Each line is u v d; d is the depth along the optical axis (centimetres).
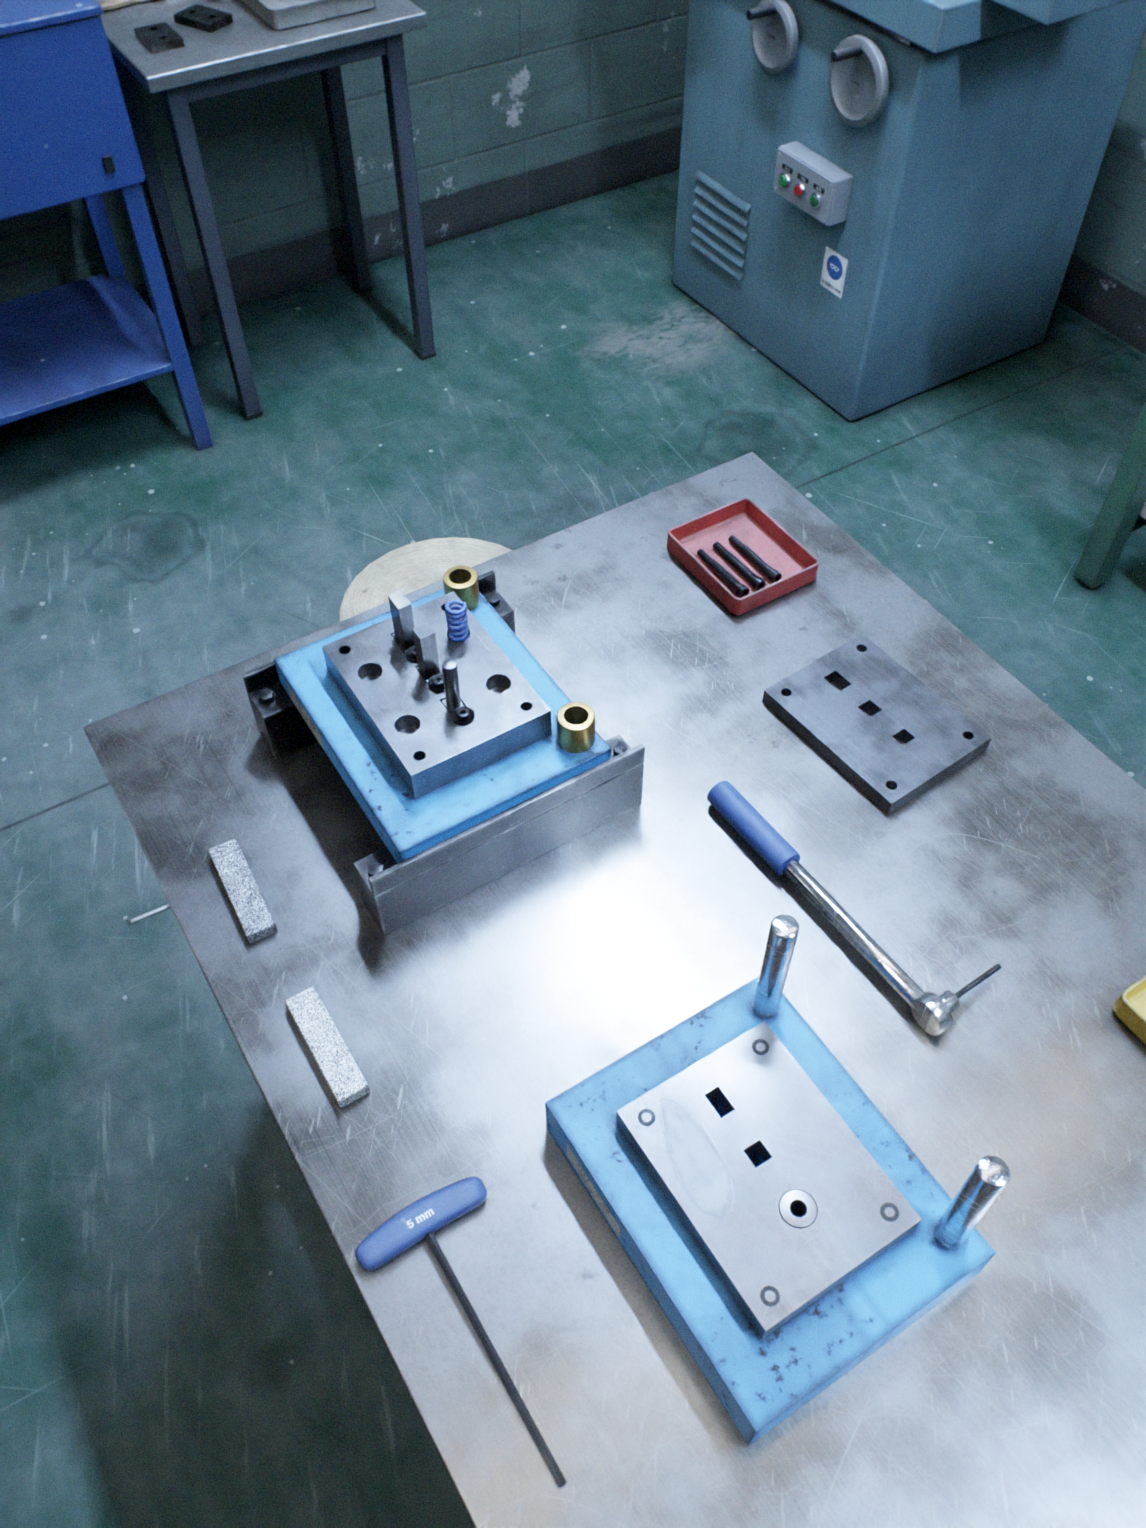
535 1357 81.9
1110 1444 78.6
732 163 270.2
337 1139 91.4
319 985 99.5
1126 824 109.6
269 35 225.4
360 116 289.6
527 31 297.9
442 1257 85.1
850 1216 81.3
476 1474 77.6
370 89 286.6
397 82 242.0
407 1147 91.0
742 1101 86.4
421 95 294.2
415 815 98.9
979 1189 73.7
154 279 236.9
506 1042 96.3
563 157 326.4
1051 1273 85.3
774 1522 75.9
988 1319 83.4
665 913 103.8
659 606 127.4
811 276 263.4
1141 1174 89.6
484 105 304.6
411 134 250.7
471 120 305.3
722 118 266.8
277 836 108.9
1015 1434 79.0
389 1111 92.7
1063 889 105.3
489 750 100.9
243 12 232.2
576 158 328.7
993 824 109.6
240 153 280.3
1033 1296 84.3
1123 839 108.6
